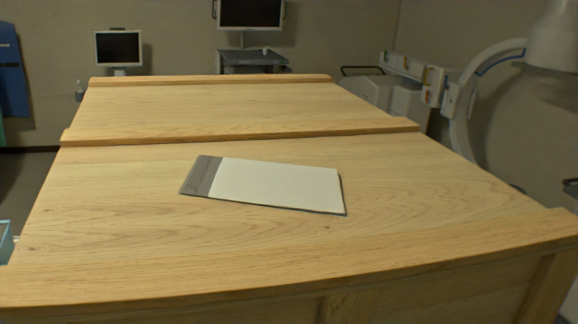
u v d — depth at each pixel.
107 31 3.317
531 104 2.580
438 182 0.712
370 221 0.593
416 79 2.978
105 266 0.464
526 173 2.625
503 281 0.547
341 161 0.797
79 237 0.543
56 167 0.744
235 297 0.438
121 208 0.618
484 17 2.968
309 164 0.782
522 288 0.564
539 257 0.545
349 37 4.080
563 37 1.793
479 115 3.063
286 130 0.911
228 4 3.364
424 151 0.849
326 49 4.085
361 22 4.045
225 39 3.882
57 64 3.705
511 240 0.511
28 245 0.520
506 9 2.753
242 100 1.189
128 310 0.422
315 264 0.475
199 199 0.650
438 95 2.777
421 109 3.110
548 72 1.856
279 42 3.979
